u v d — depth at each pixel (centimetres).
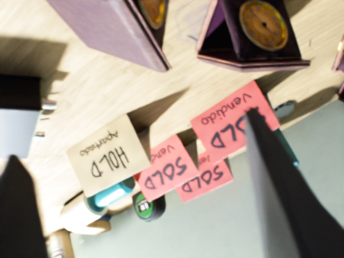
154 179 48.8
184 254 64.0
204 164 55.8
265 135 5.8
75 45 25.0
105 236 77.6
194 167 45.2
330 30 33.0
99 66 28.4
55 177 46.8
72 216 55.0
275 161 5.3
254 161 6.3
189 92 37.1
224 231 60.5
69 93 30.4
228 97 40.5
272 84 41.2
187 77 34.3
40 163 41.3
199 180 56.4
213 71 34.7
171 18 25.7
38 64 25.3
